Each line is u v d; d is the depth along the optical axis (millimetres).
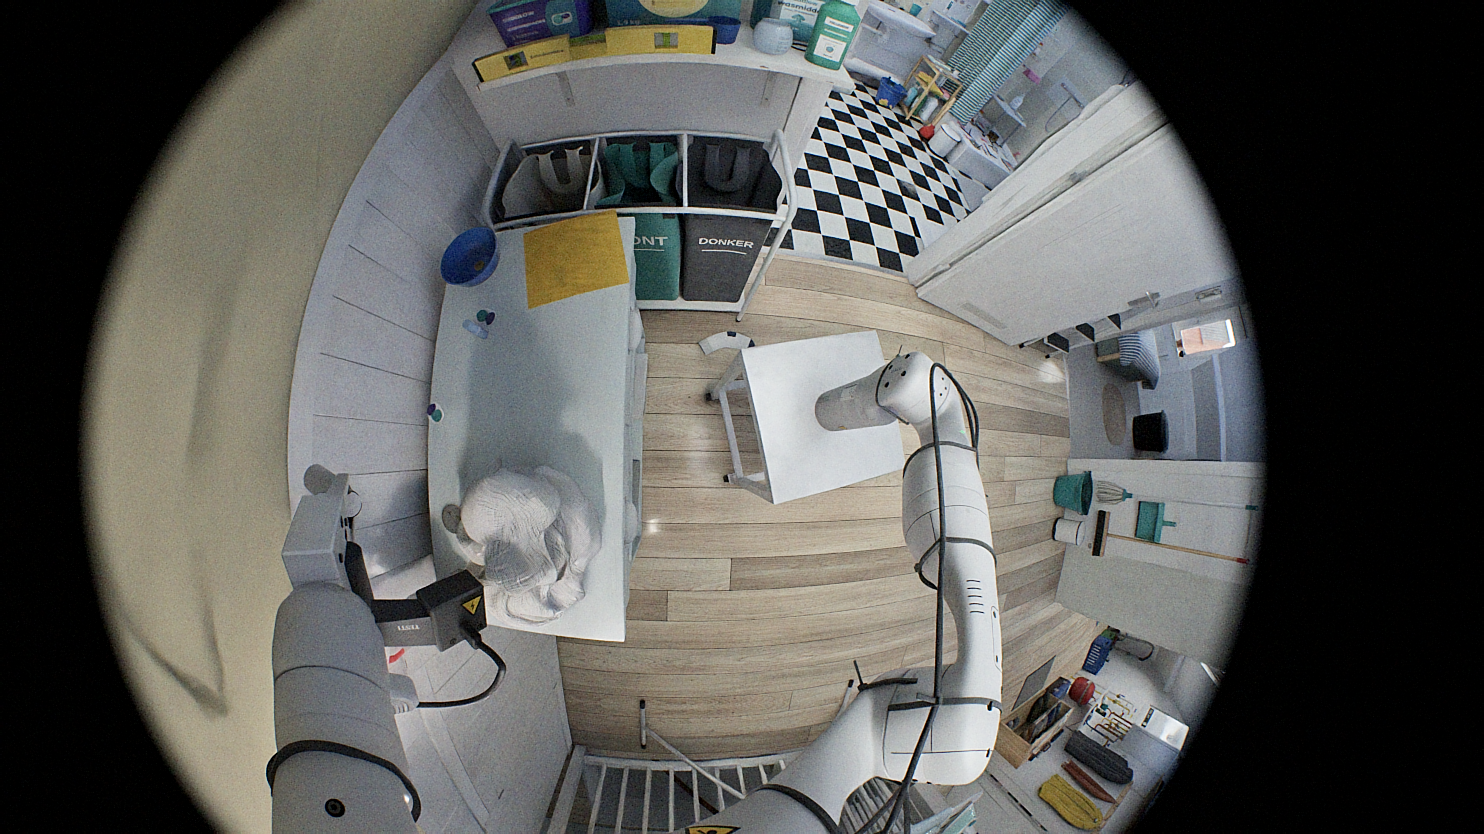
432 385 532
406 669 416
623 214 655
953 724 104
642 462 1272
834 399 585
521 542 424
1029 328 1018
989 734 89
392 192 342
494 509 399
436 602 154
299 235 148
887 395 401
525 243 531
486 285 532
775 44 272
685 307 1162
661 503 1272
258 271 93
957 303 1164
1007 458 1272
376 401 427
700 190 844
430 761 386
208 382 60
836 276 1272
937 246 1013
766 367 679
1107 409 1266
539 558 421
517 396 532
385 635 132
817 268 1272
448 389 532
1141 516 546
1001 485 1273
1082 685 945
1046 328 929
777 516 1273
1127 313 537
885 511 1273
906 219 1272
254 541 127
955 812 383
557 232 531
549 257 531
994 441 1273
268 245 94
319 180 133
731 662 1272
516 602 426
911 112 1178
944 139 1098
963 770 82
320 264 244
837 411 576
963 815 354
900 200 1272
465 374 532
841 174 1272
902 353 1273
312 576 107
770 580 1272
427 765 372
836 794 98
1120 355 954
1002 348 1272
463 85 364
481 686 655
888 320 1272
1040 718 1010
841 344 679
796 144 628
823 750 130
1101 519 890
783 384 679
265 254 94
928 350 1273
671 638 1272
